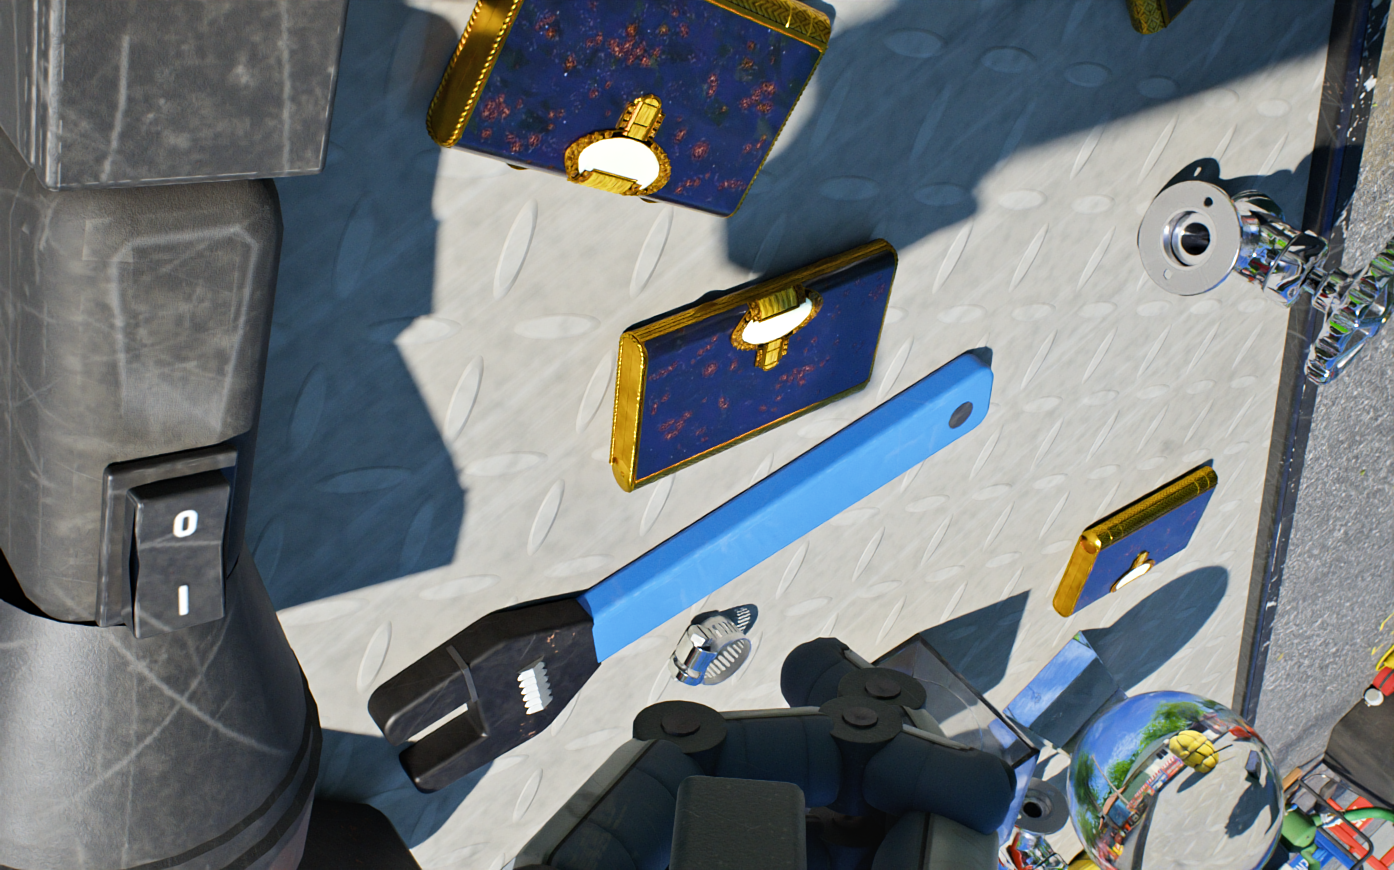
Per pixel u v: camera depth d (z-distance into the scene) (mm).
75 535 235
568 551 444
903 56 398
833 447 493
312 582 380
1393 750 7013
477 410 379
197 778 268
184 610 243
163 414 229
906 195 439
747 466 477
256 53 200
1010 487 616
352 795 452
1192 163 540
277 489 352
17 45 191
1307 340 698
